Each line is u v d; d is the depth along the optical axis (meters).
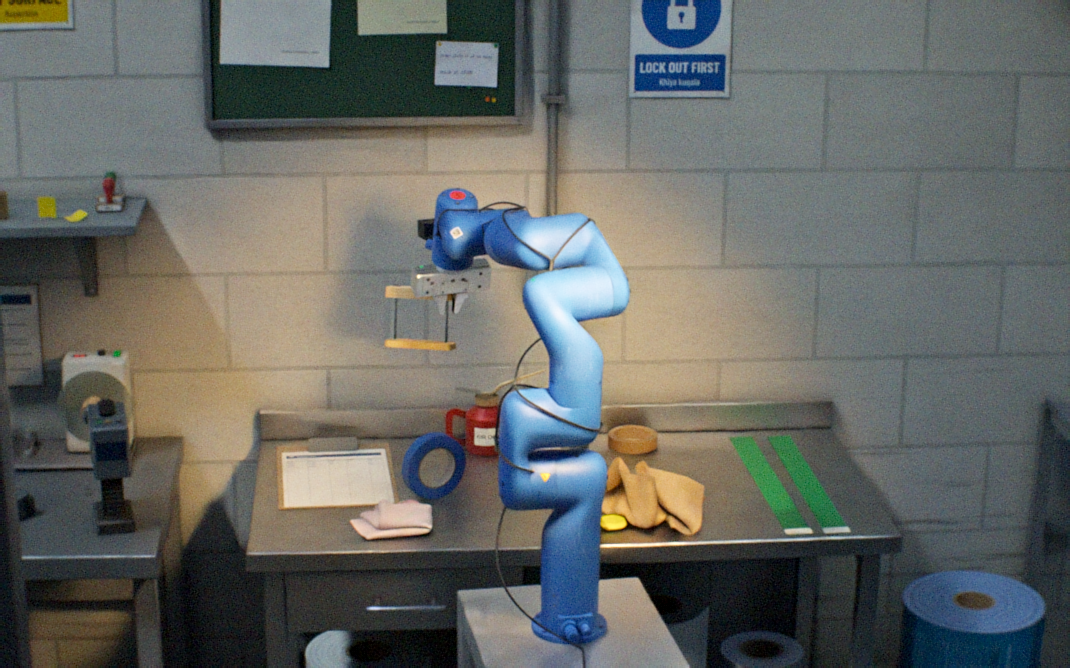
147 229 3.834
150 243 3.843
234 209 3.837
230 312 3.899
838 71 3.858
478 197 3.872
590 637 3.168
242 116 3.771
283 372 3.946
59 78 3.729
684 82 3.834
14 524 1.880
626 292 3.073
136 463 3.817
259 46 3.732
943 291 4.015
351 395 3.972
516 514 3.599
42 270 3.839
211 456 3.986
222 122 3.765
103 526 3.470
